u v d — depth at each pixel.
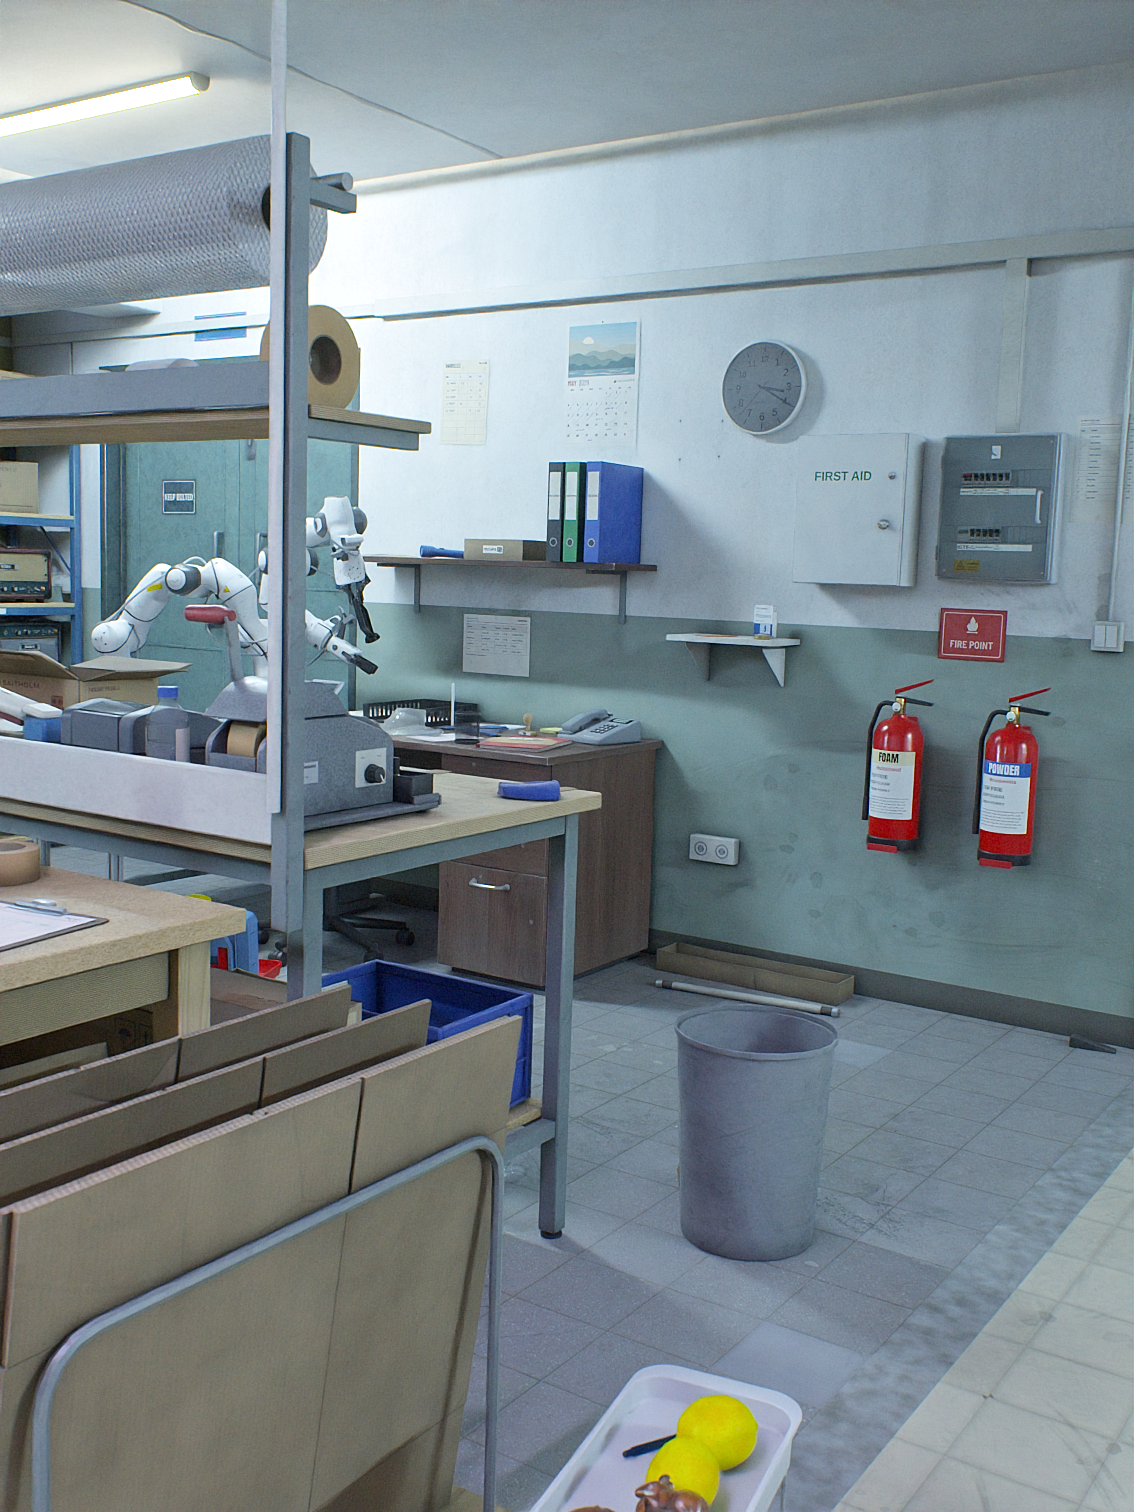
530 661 5.305
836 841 4.701
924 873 4.547
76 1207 1.326
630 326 4.955
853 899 4.686
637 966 4.962
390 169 5.372
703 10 3.758
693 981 4.802
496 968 4.667
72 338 6.496
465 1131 1.828
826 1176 3.275
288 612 2.124
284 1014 1.894
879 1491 2.151
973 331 4.320
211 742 2.325
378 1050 1.861
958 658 4.426
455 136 4.932
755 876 4.874
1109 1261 2.906
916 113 4.358
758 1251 2.853
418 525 5.537
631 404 4.978
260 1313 1.579
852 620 4.607
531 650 5.298
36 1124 1.602
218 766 2.313
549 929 2.860
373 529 5.662
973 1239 2.984
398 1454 1.878
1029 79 4.171
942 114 4.316
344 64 4.253
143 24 3.983
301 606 2.140
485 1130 1.866
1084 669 4.227
